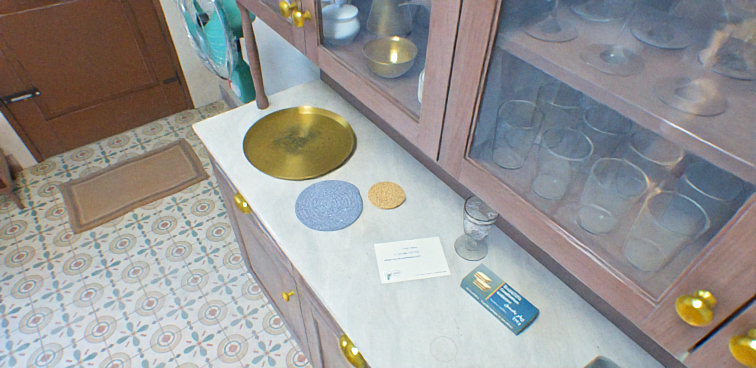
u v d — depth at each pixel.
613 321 0.970
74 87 2.466
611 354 0.927
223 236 2.247
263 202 1.198
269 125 1.425
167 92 2.805
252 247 1.600
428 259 1.082
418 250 1.100
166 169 2.563
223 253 2.175
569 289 1.034
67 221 2.284
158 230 2.261
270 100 1.525
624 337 0.954
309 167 1.294
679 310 0.466
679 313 0.467
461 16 0.579
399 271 1.055
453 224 1.163
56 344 1.832
